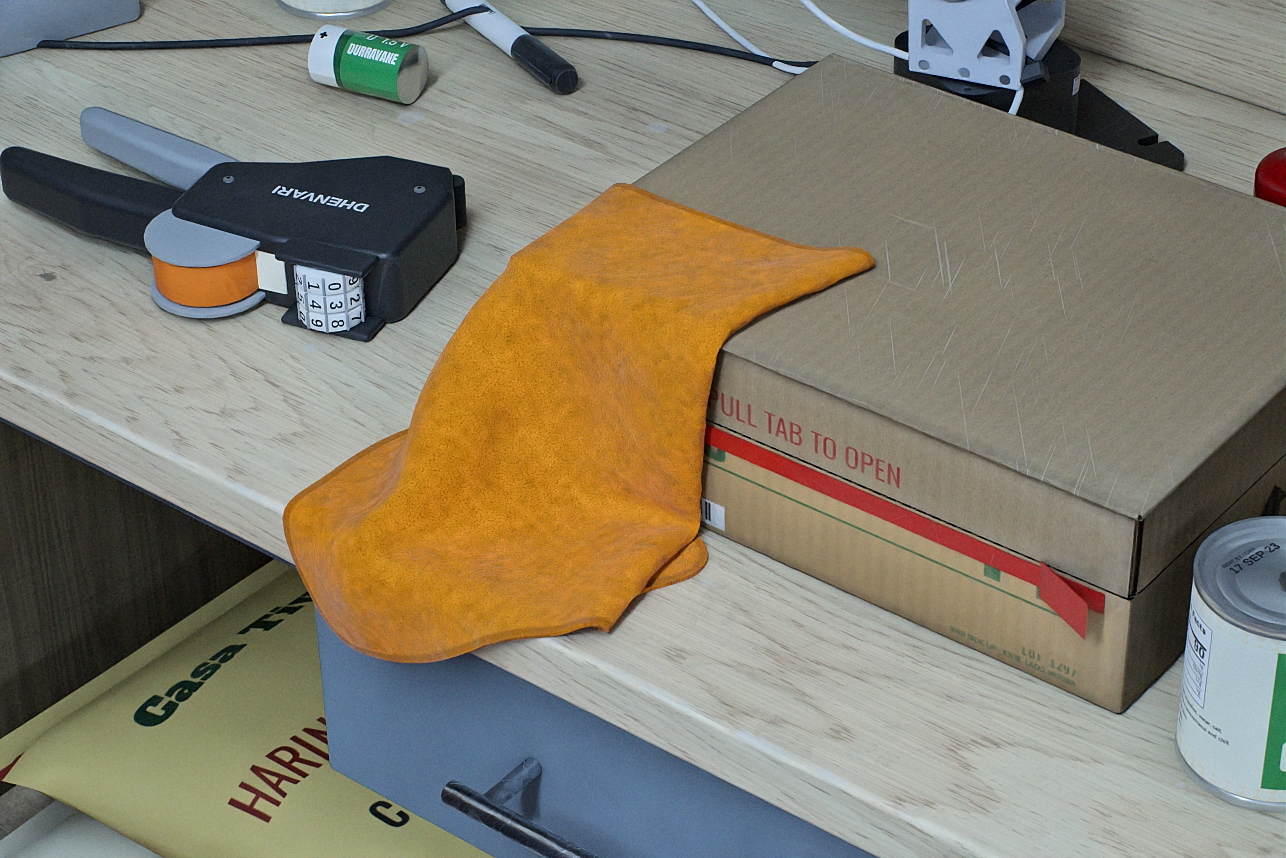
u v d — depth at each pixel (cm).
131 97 172.9
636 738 136.3
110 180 158.3
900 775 124.4
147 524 237.2
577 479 138.6
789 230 139.5
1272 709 119.3
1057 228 139.3
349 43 171.0
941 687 128.9
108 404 147.5
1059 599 125.0
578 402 137.7
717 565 136.2
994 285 135.2
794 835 132.4
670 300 133.5
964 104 148.8
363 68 170.4
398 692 146.6
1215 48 169.7
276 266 152.8
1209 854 120.2
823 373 129.6
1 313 154.4
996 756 125.3
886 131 146.8
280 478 142.2
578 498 138.6
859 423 128.7
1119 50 174.0
